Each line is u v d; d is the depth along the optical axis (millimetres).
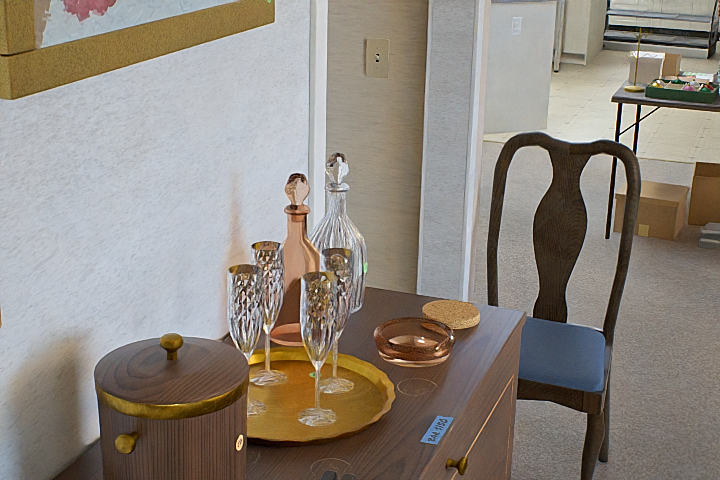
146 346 1444
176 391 1339
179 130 1708
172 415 1330
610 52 11174
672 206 5671
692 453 3685
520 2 7598
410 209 3504
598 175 6863
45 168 1406
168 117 1672
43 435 1479
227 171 1878
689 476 3548
